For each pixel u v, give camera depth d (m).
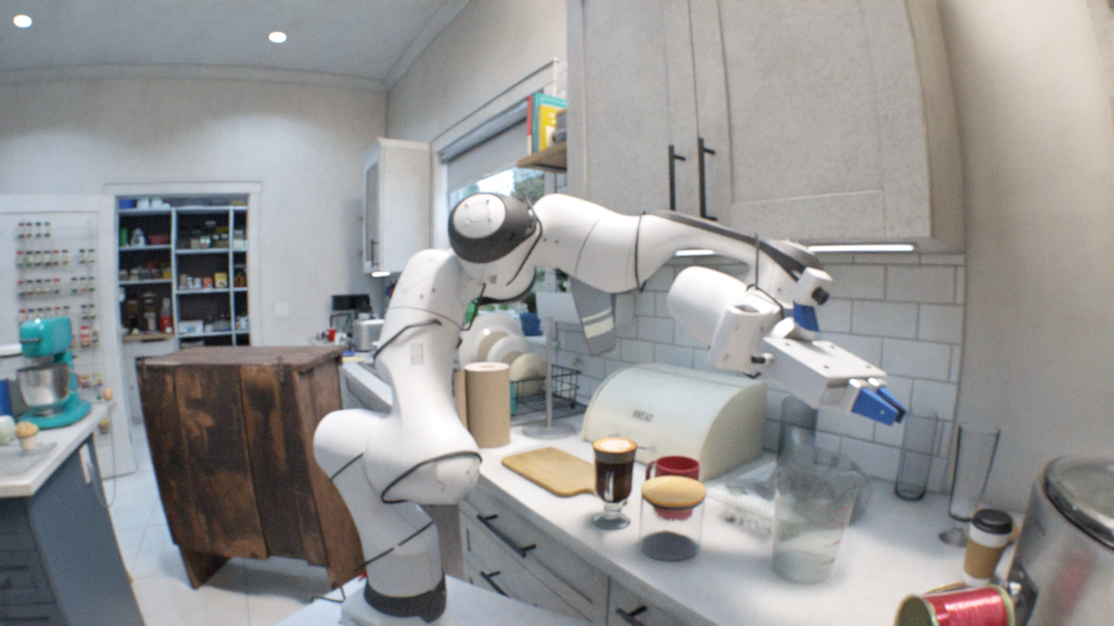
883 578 0.555
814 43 0.658
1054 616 0.294
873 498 0.809
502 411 1.207
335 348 1.883
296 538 1.626
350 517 1.907
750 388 1.032
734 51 0.790
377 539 0.592
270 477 1.600
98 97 2.418
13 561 0.671
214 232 4.569
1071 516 0.317
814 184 0.701
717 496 0.895
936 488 0.783
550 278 1.879
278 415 1.577
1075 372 0.560
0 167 2.028
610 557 0.697
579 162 1.187
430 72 2.910
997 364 0.690
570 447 1.213
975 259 0.716
